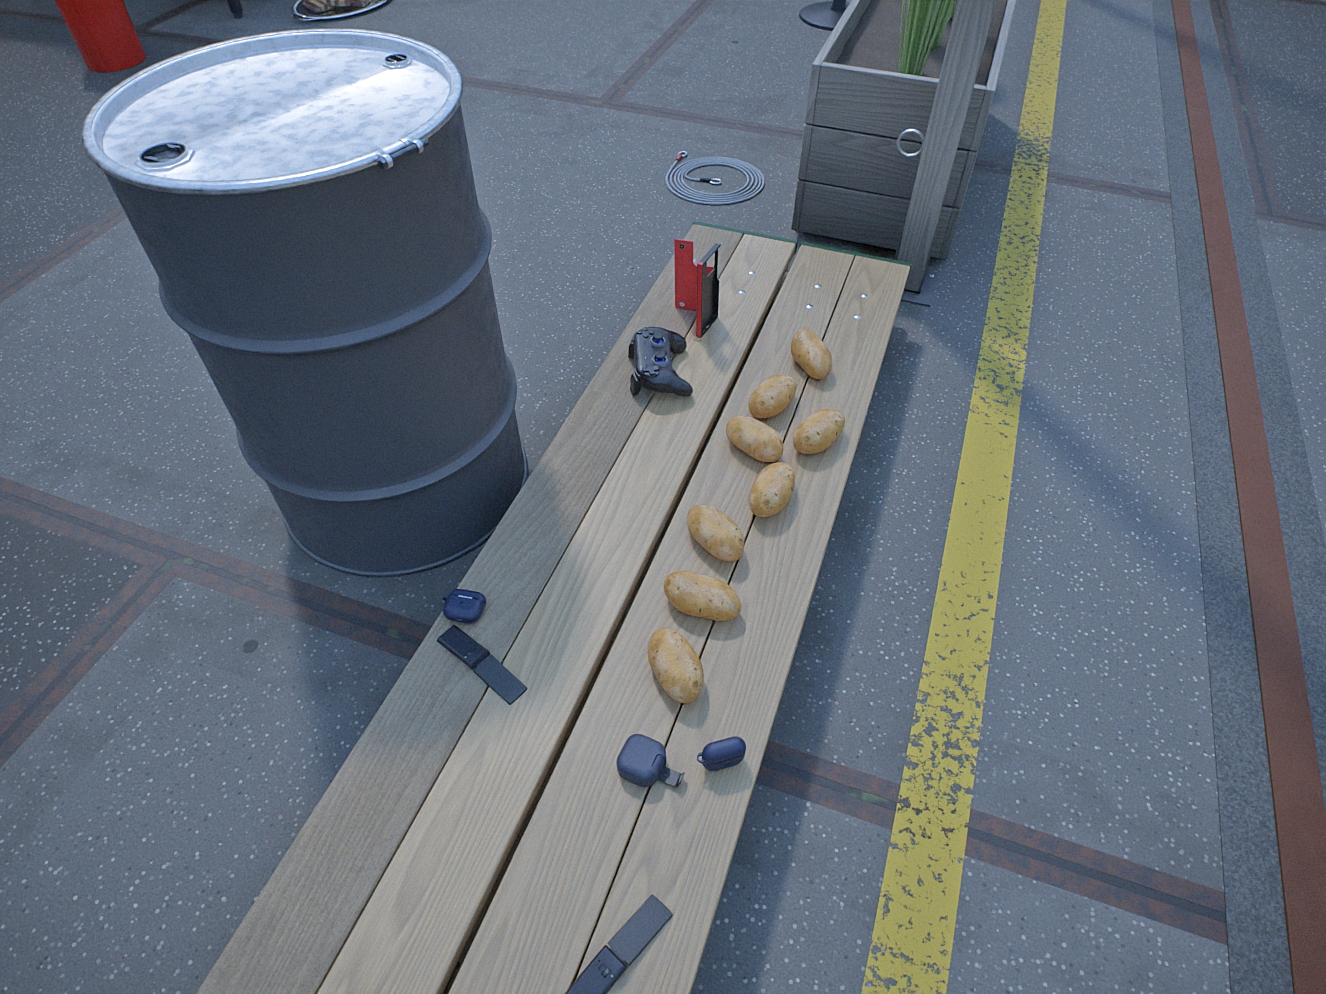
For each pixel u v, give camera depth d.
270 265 0.994
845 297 1.752
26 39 3.160
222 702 1.299
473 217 1.181
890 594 1.434
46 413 1.743
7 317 1.969
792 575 1.272
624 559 1.293
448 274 1.144
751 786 1.053
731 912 1.096
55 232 2.222
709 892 0.969
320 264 1.009
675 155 2.495
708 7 3.338
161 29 3.211
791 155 2.495
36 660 1.348
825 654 1.356
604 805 1.037
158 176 0.923
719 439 1.469
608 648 1.276
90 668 1.338
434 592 1.438
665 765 1.063
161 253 1.022
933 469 1.631
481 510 1.464
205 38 3.143
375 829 1.017
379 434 1.225
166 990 1.033
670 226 2.227
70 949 1.063
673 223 2.237
